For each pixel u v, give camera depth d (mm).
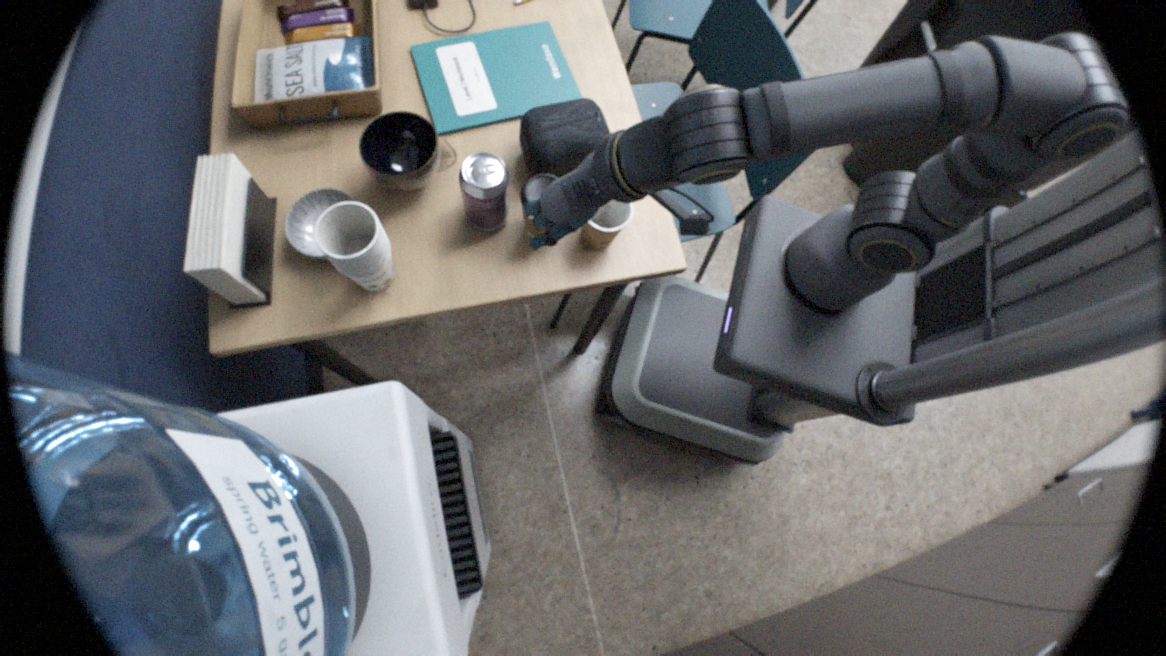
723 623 1315
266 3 812
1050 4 927
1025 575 965
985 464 1572
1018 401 1665
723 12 1005
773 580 1368
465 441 1115
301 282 690
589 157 470
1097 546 915
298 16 801
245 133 744
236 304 663
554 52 863
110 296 567
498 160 658
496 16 882
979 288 642
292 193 726
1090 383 1748
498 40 854
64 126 489
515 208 772
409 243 730
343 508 415
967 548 1254
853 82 345
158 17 730
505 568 1282
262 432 445
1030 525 1235
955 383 556
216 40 973
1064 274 510
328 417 459
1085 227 495
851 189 1819
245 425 444
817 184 1800
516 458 1368
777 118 357
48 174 460
